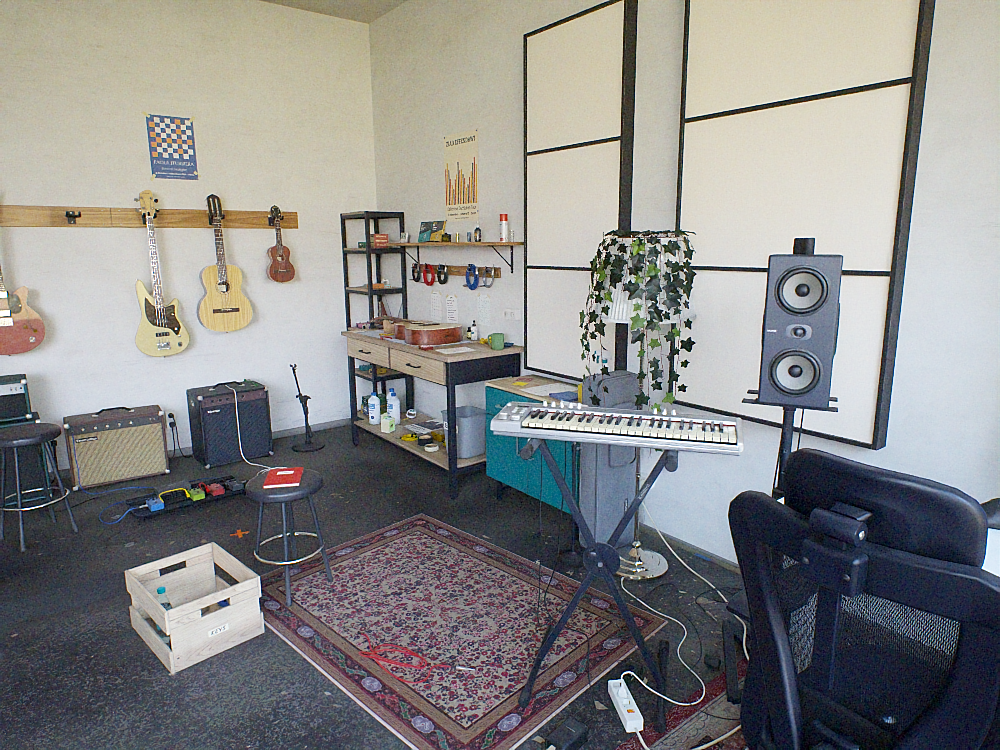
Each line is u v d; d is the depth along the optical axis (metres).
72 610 2.807
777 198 2.629
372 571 3.111
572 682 2.317
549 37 3.538
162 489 3.952
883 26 2.248
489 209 4.269
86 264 4.306
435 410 5.152
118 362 4.505
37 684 2.334
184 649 2.405
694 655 2.470
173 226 4.568
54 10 4.008
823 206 2.488
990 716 0.918
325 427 5.516
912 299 2.347
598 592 2.910
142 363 4.597
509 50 3.917
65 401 4.348
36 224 4.094
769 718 1.292
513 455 3.699
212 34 4.558
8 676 2.379
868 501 0.988
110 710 2.201
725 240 2.839
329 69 5.093
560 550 3.319
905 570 0.931
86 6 4.102
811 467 1.075
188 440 4.863
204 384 4.873
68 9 4.049
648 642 2.552
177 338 4.562
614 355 3.453
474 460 4.103
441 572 3.097
